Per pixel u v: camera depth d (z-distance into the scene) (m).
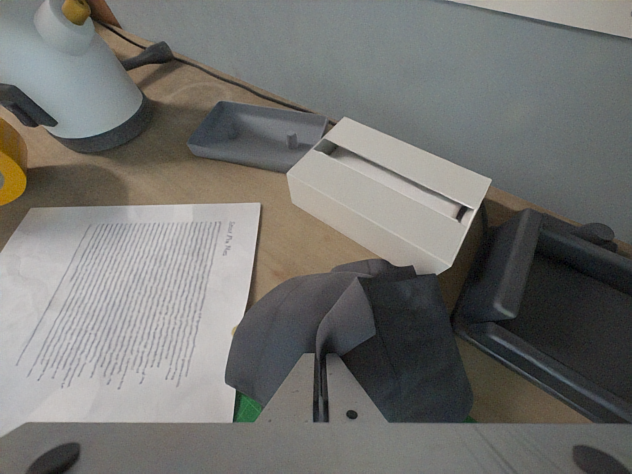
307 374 0.092
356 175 0.213
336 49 0.260
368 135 0.238
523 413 0.166
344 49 0.255
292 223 0.247
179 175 0.284
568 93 0.180
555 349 0.173
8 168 0.245
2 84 0.227
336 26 0.242
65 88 0.243
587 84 0.171
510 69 0.189
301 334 0.154
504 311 0.145
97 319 0.204
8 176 0.250
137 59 0.376
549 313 0.185
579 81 0.172
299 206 0.255
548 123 0.201
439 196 0.223
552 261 0.206
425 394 0.135
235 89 0.370
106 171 0.290
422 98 0.246
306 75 0.310
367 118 0.304
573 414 0.165
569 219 0.242
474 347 0.187
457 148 0.263
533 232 0.170
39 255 0.235
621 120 0.174
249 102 0.353
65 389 0.178
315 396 0.079
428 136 0.273
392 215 0.191
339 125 0.247
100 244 0.239
